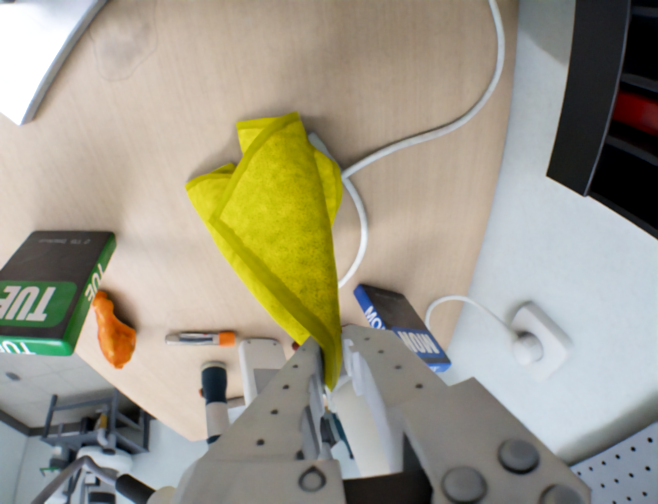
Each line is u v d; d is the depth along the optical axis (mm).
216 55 163
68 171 169
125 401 1699
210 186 184
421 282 371
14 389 1318
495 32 200
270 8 154
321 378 93
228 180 186
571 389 250
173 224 224
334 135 223
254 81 181
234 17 152
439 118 239
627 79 67
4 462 1188
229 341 302
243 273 141
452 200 303
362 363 83
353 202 266
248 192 135
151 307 264
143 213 209
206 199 183
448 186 289
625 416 177
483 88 232
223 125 193
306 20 165
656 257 146
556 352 254
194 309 282
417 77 211
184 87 168
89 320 248
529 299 304
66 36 111
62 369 1356
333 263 118
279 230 121
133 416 1787
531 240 283
